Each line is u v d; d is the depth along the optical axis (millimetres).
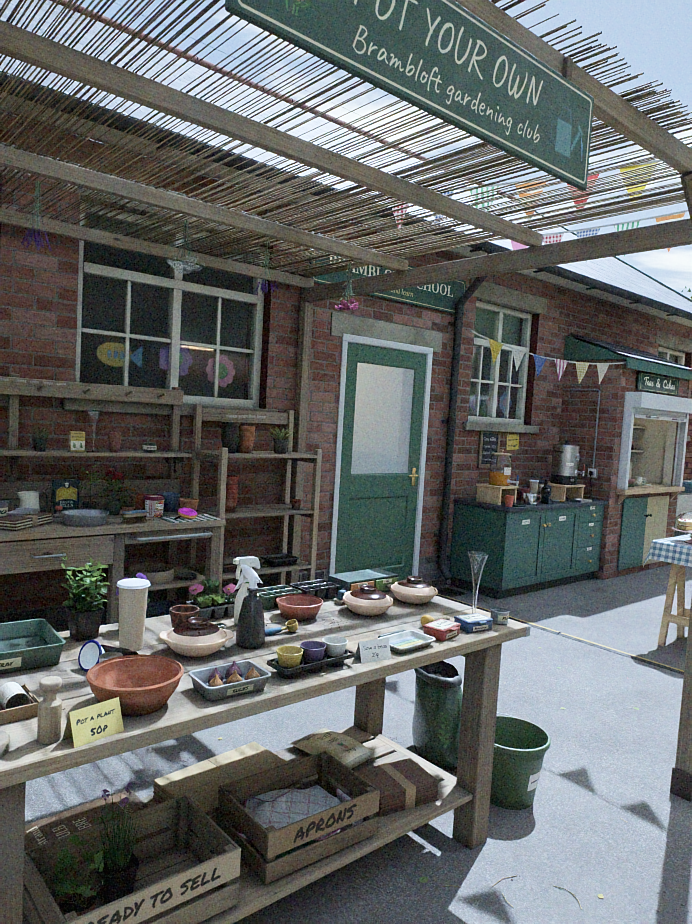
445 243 3604
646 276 10005
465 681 2325
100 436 3895
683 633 4883
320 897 2042
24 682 1625
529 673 4013
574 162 1729
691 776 2692
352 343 5076
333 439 5041
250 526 4632
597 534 6602
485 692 2275
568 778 2826
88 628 1934
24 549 3071
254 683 1633
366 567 5405
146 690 1445
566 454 6401
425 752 2879
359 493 5267
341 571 5220
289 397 4741
